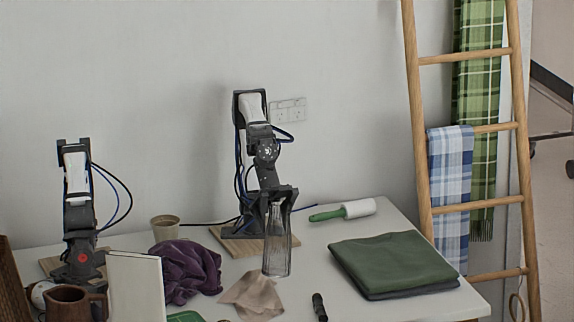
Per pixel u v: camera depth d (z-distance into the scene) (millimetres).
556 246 6030
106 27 4121
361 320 3821
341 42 4364
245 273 4051
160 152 4316
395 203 4633
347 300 3927
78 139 4221
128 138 4268
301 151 4459
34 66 4098
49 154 4210
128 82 4203
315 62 4362
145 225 4390
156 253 3935
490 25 4358
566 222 6247
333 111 4442
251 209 3920
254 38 4273
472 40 4361
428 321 3840
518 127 4405
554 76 7758
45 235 4301
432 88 4519
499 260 4840
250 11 4237
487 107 4451
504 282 4868
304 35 4318
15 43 4057
